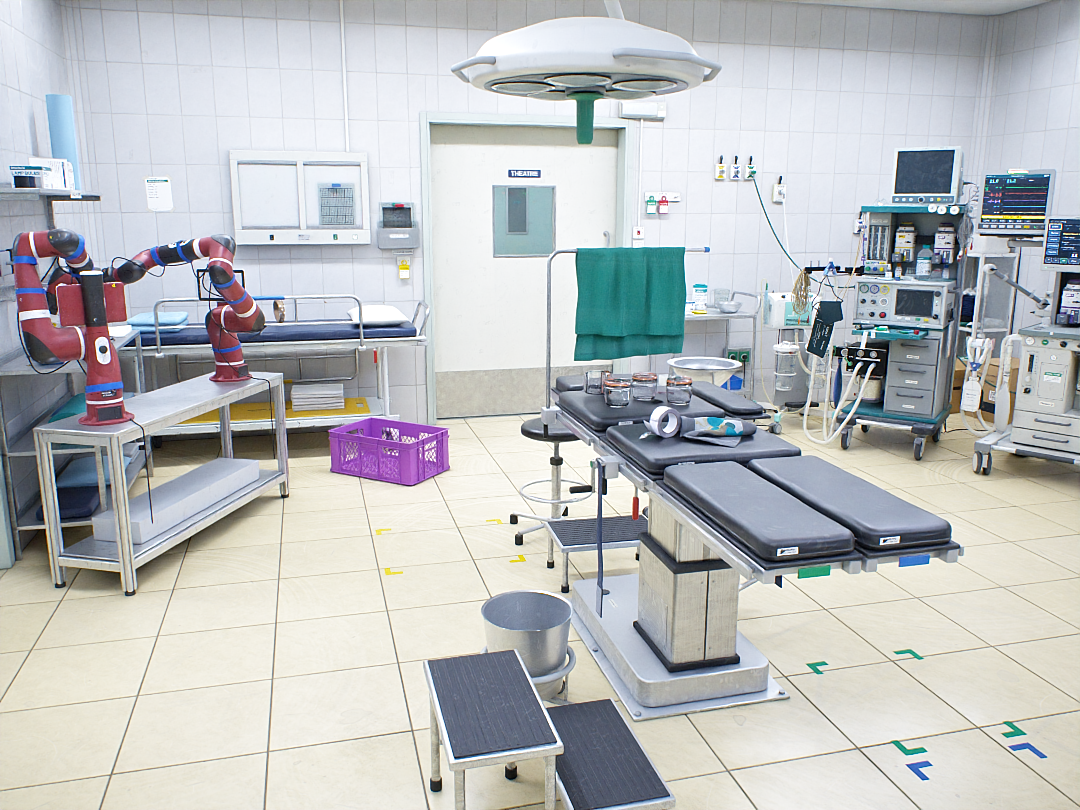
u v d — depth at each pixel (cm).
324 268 597.8
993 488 501.1
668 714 275.8
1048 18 637.9
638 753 226.3
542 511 460.9
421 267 614.3
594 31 191.6
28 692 288.7
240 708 280.0
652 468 254.8
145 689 290.8
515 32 199.0
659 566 287.3
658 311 341.3
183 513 401.8
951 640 325.5
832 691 291.0
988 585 372.9
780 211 674.9
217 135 563.7
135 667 304.5
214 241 403.3
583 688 292.3
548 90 218.6
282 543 416.2
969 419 663.3
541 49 191.8
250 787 242.1
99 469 395.3
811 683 295.8
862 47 663.6
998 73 685.9
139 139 552.7
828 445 589.9
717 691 283.5
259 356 599.1
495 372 660.7
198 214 570.6
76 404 411.3
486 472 527.6
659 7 618.3
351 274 603.2
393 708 280.3
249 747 260.0
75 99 536.7
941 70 684.4
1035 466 543.8
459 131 617.1
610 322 337.2
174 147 558.7
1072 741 264.3
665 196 642.3
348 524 441.2
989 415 654.8
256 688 291.6
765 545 192.8
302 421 548.8
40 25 481.2
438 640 324.1
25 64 450.5
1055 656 314.2
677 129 640.4
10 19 430.5
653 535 296.5
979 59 690.9
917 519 205.8
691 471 241.7
